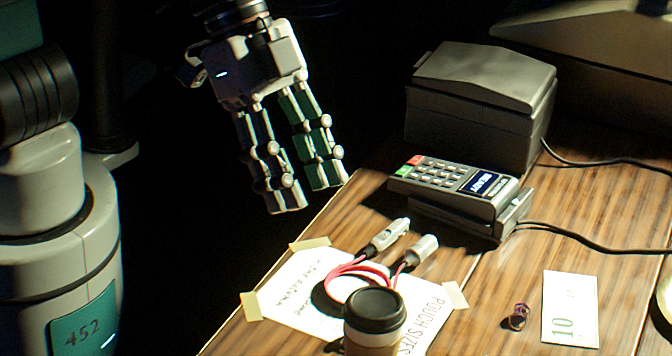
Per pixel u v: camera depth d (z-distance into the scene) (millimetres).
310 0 2555
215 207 2820
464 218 1324
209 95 3164
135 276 2510
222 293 2507
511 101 1434
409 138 1503
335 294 1191
